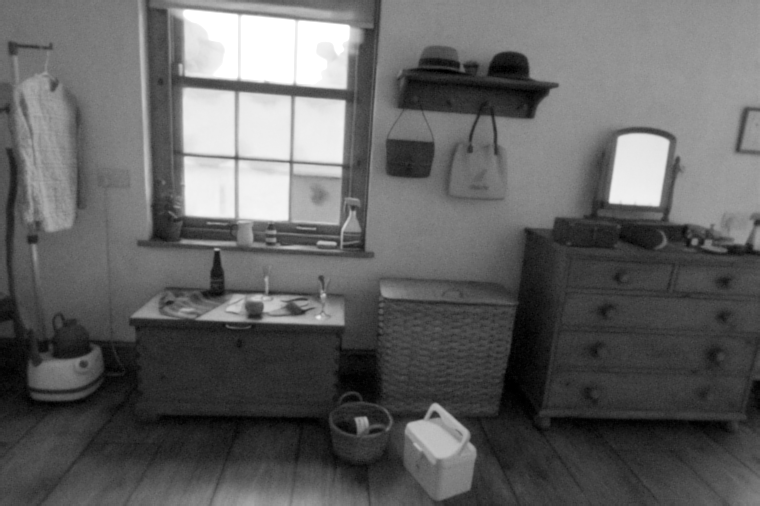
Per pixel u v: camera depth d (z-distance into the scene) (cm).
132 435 205.9
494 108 240.6
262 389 216.4
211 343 209.4
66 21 218.6
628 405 231.8
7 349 229.5
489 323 226.4
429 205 251.7
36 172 195.1
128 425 212.4
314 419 227.3
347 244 252.1
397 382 231.2
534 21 234.3
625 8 236.1
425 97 236.8
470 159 239.3
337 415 211.2
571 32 236.8
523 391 247.1
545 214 257.7
